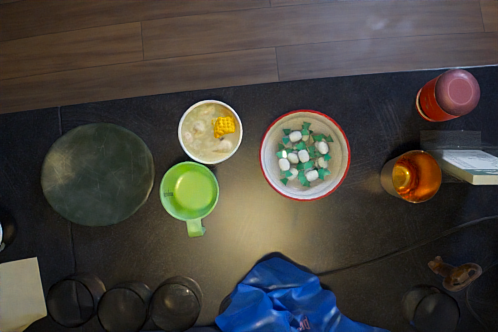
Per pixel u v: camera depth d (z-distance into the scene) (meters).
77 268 0.922
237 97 0.928
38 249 0.922
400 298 0.921
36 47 1.855
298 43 1.855
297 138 0.886
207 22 1.856
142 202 0.908
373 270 0.922
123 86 1.852
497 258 0.922
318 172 0.889
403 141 0.926
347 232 0.923
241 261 0.922
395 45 1.855
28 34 1.856
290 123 0.900
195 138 0.861
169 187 0.895
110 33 1.855
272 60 1.853
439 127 0.927
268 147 0.899
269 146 0.900
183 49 1.854
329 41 1.855
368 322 0.920
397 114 0.927
